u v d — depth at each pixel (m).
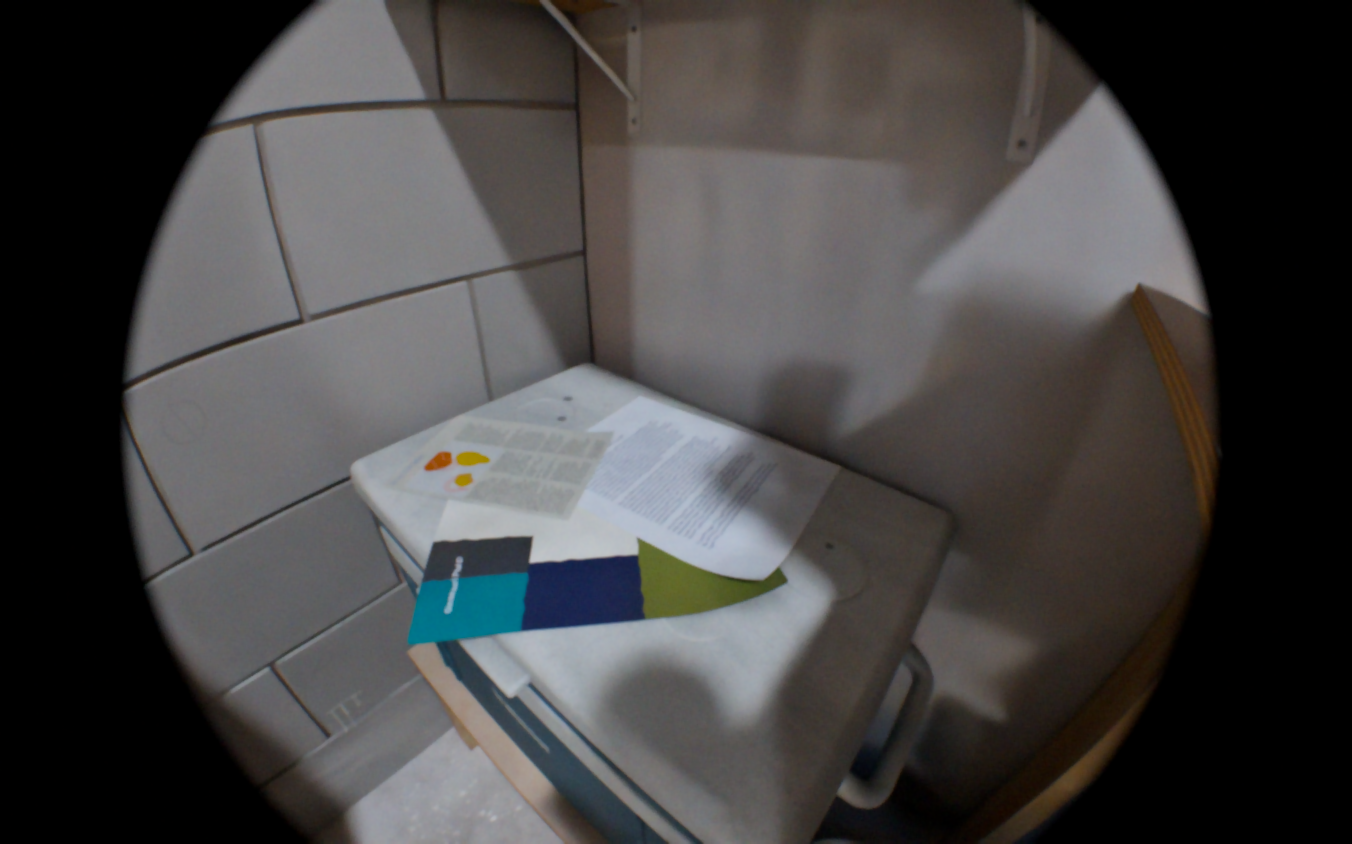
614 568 0.396
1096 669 0.469
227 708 0.509
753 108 0.489
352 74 0.418
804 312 0.549
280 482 0.504
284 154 0.401
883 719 0.723
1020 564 0.493
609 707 0.299
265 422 0.473
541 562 0.399
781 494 0.482
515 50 0.538
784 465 0.525
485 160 0.567
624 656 0.330
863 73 0.409
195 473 0.428
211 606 0.473
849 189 0.463
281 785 0.598
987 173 0.381
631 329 0.748
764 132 0.493
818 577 0.394
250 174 0.384
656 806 0.296
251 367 0.445
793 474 0.511
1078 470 0.421
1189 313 0.270
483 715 0.630
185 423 0.407
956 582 0.553
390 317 0.546
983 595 0.535
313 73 0.389
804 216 0.504
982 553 0.518
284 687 0.576
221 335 0.413
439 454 0.527
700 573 0.393
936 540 0.432
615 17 0.544
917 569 0.401
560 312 0.747
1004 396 0.444
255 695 0.541
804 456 0.541
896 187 0.434
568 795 0.512
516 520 0.442
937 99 0.381
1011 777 0.598
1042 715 0.534
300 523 0.538
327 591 0.592
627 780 0.310
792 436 0.628
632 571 0.394
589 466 0.512
